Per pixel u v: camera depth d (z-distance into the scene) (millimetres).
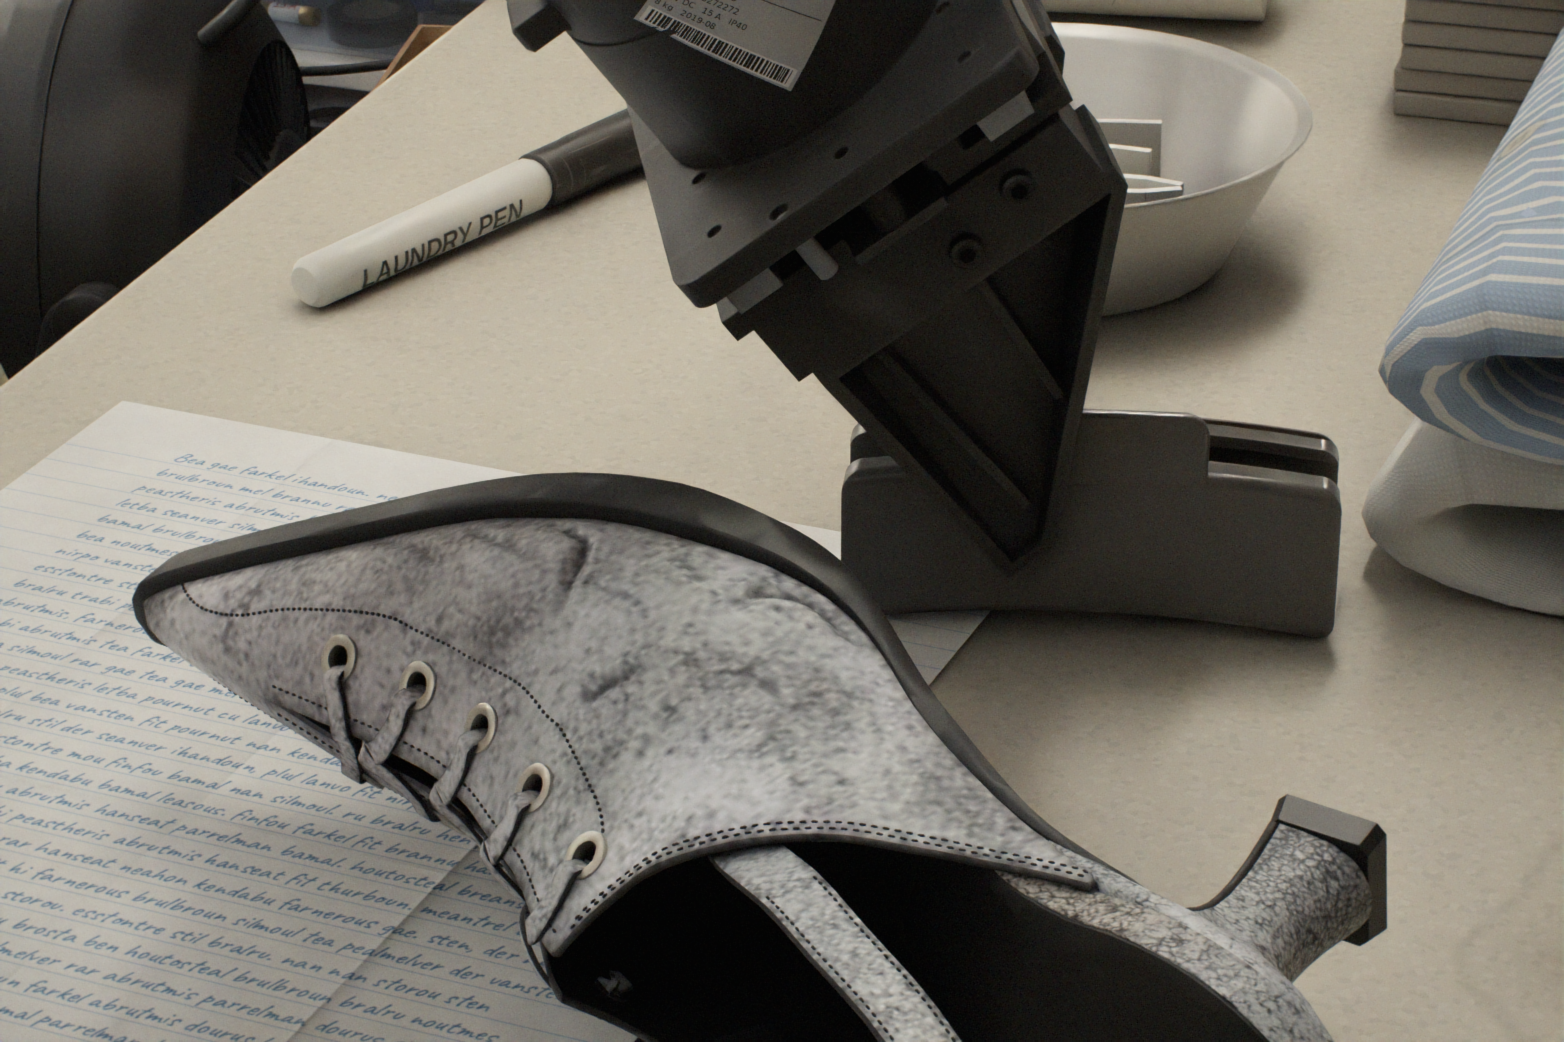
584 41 721
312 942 702
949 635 798
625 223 988
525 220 991
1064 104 714
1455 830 732
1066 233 752
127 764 757
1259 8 1093
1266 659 789
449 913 710
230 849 730
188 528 843
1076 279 751
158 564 829
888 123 704
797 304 726
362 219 993
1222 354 916
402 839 732
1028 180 716
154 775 753
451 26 2807
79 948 701
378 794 746
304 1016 682
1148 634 799
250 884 719
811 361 733
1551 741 760
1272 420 885
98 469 869
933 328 759
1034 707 774
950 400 768
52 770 755
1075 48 1001
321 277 939
